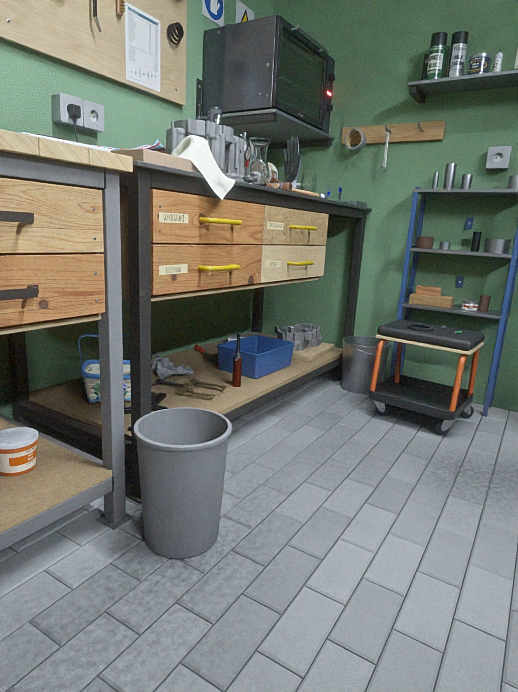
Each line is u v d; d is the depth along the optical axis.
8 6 1.360
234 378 1.805
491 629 0.939
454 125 2.098
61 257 0.930
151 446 1.005
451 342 1.775
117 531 1.174
